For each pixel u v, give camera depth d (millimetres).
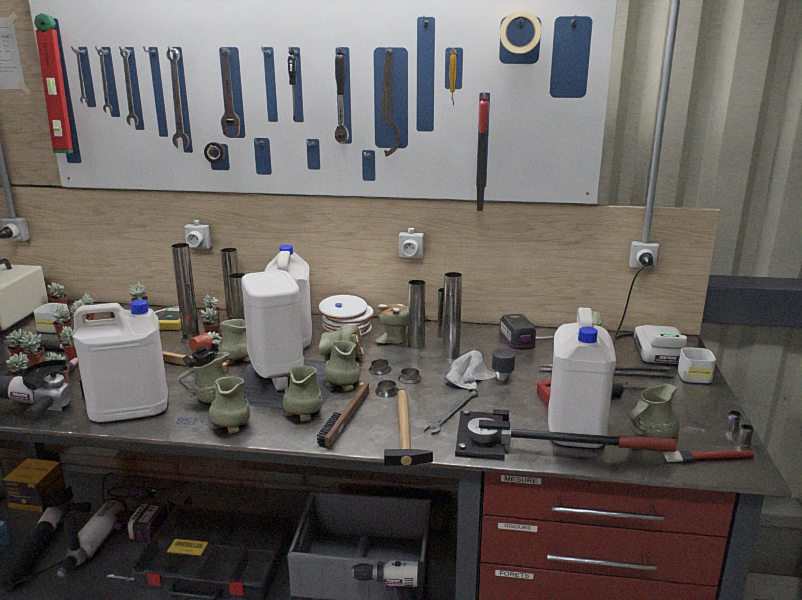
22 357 1865
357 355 2027
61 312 2161
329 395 1845
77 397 1838
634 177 2206
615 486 1573
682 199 2208
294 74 2021
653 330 2095
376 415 1750
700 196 2193
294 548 2098
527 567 1692
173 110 2157
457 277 1953
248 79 2090
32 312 2339
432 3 1941
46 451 2759
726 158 2112
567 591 1696
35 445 2661
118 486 2637
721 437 1654
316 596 2112
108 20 2088
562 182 2064
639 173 2186
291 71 2016
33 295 2337
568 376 1552
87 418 1740
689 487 1490
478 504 1643
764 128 2104
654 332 2082
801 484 2461
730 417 1665
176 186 2245
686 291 2146
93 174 2272
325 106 2085
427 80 2016
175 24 2063
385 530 2353
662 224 2084
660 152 1993
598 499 1591
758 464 1552
